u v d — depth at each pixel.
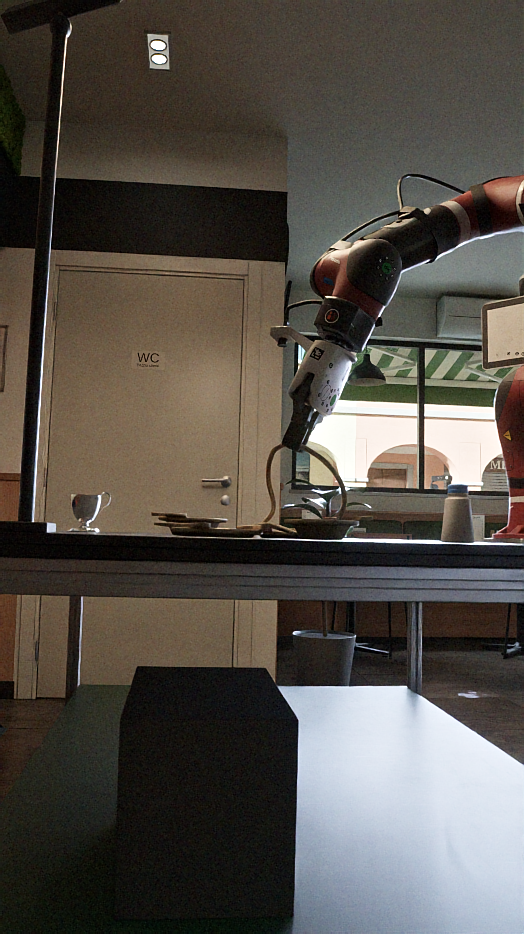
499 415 1.580
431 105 3.296
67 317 3.427
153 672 1.350
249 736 1.023
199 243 3.516
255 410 3.454
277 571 0.824
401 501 5.840
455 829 1.331
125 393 3.418
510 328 1.655
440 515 5.840
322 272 1.223
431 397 7.284
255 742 1.023
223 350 3.480
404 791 1.535
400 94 3.222
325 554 0.822
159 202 3.517
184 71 3.101
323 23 2.773
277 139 3.608
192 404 3.442
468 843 1.267
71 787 1.501
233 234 3.536
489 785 1.578
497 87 3.136
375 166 3.880
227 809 1.010
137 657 3.309
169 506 3.387
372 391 7.233
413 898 1.064
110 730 1.953
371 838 1.285
